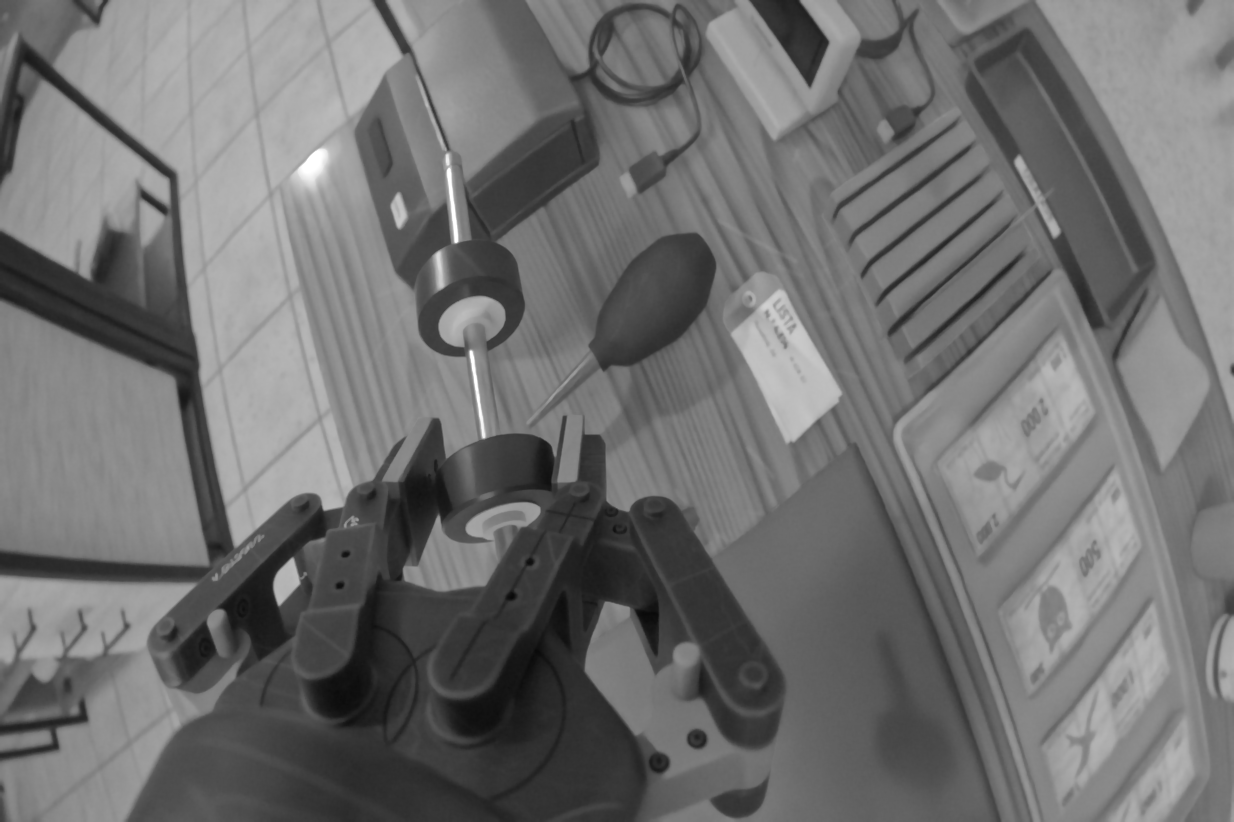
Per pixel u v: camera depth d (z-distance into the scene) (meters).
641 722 0.355
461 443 0.399
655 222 0.408
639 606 0.134
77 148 1.662
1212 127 0.255
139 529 0.949
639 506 0.133
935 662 0.337
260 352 1.314
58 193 1.643
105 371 0.975
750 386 0.383
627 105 0.424
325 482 1.235
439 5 1.259
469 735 0.081
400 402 0.410
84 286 0.920
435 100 0.357
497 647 0.087
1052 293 0.363
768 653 0.095
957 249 0.350
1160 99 0.304
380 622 0.102
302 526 0.125
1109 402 0.339
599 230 0.412
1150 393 0.329
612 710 0.090
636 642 0.364
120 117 1.617
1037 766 0.311
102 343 1.023
